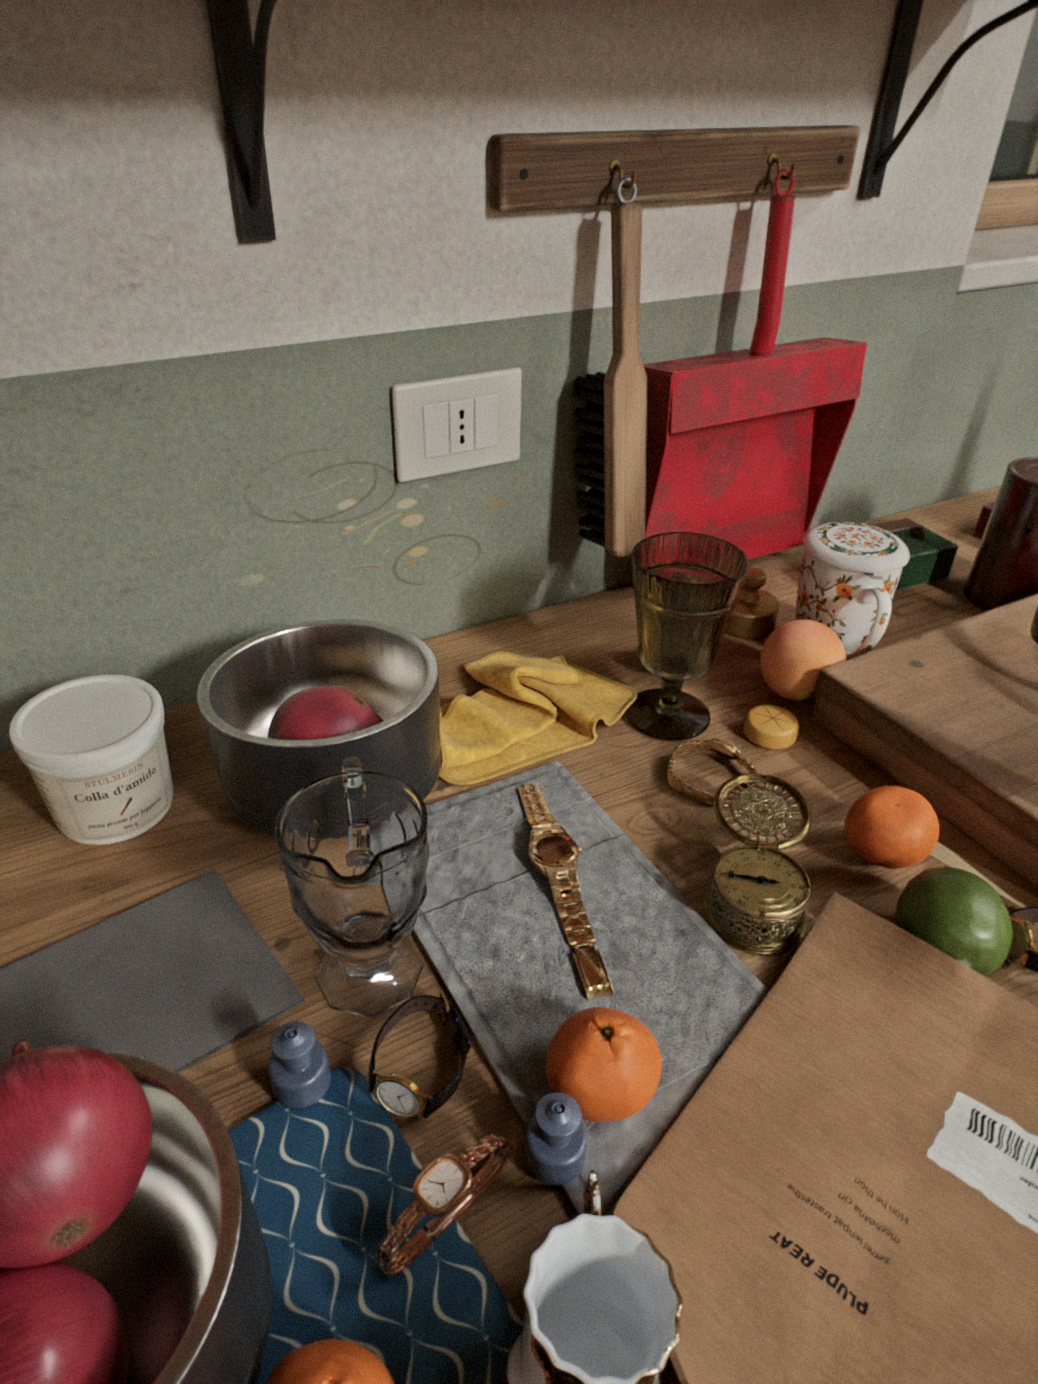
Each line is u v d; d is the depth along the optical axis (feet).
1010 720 2.267
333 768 1.908
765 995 1.790
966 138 2.902
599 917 1.943
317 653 2.331
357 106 2.024
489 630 2.911
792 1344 1.307
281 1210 1.451
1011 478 2.870
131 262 1.969
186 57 1.832
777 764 2.392
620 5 2.183
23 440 2.046
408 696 2.315
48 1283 1.084
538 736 2.455
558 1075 1.523
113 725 2.033
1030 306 3.473
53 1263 1.129
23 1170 1.056
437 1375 1.276
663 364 2.695
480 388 2.501
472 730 2.436
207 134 1.916
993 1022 1.702
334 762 1.900
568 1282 1.279
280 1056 1.531
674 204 2.525
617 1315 1.288
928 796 2.251
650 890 2.008
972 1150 1.539
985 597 3.045
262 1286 1.219
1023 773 2.101
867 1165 1.508
